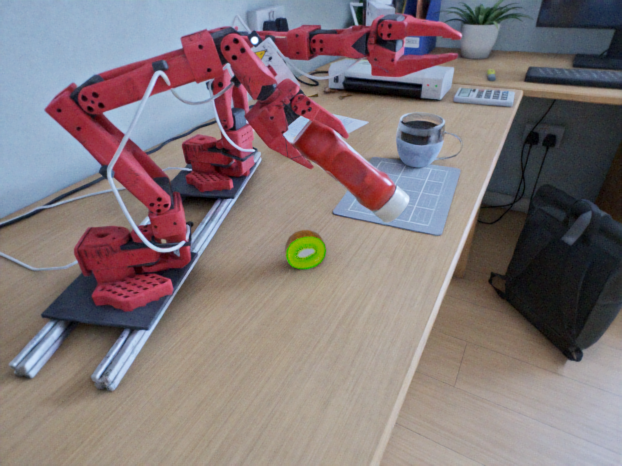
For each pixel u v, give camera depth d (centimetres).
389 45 47.7
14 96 68.9
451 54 46.6
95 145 37.9
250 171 75.2
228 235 62.6
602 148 169.7
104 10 78.8
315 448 35.0
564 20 138.6
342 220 64.8
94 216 69.0
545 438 107.3
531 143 176.8
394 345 43.8
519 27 162.8
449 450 105.7
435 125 77.4
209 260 57.6
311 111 42.7
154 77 35.1
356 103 115.0
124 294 45.9
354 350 43.5
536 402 115.8
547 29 158.7
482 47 150.7
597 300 113.1
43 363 43.4
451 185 72.4
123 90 35.7
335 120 45.6
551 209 127.5
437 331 138.7
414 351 43.1
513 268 137.8
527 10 158.8
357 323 46.6
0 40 65.2
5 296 53.0
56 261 58.9
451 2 170.1
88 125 36.9
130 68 38.7
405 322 46.5
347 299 49.9
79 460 35.0
